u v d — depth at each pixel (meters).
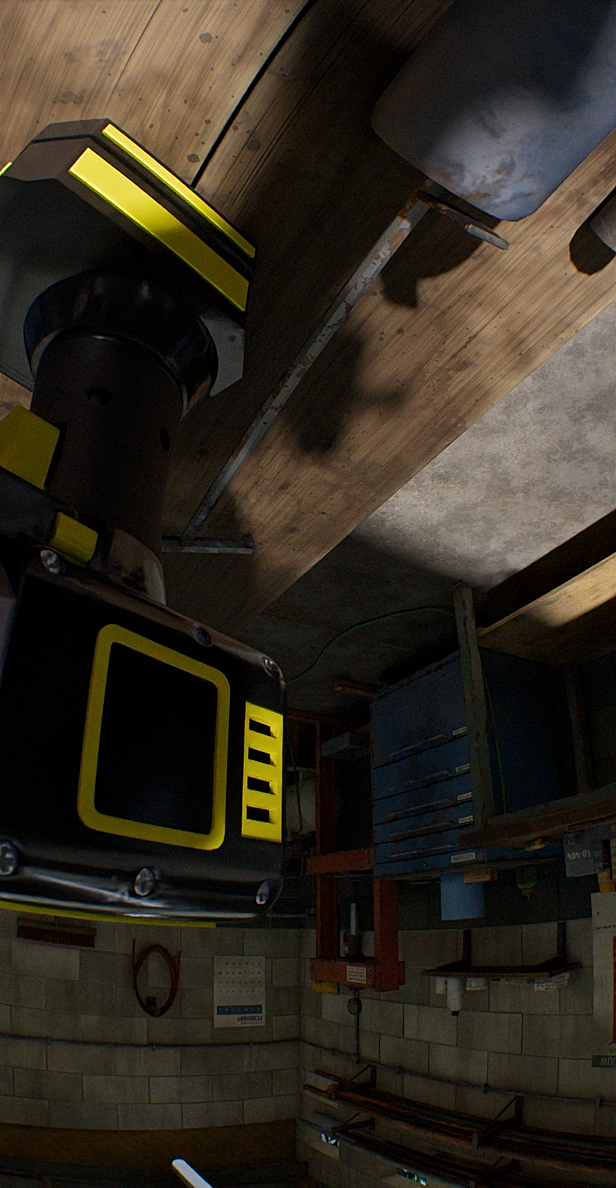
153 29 0.127
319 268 0.219
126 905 0.106
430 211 0.194
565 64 0.096
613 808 1.332
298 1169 2.635
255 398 0.282
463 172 0.130
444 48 0.108
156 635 0.128
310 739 3.862
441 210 0.145
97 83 0.142
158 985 3.017
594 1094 1.545
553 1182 1.392
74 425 0.148
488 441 1.527
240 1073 2.951
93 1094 2.478
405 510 1.795
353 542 1.943
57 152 0.138
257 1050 3.077
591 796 1.452
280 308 0.237
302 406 0.287
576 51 0.092
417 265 0.216
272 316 0.240
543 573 2.099
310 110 0.159
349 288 0.193
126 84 0.144
